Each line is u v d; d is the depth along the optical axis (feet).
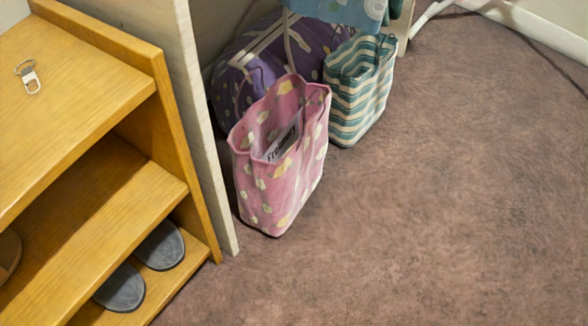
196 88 1.612
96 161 2.074
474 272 2.650
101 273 1.707
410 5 3.489
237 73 2.833
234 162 2.344
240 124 2.360
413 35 4.097
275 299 2.571
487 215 2.913
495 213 2.922
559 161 3.210
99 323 2.200
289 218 2.749
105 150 2.117
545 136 3.378
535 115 3.531
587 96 3.722
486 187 3.061
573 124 3.475
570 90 3.764
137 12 1.453
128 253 1.811
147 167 2.050
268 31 3.050
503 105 3.597
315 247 2.787
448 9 4.536
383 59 2.853
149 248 2.335
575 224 2.840
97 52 1.575
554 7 3.892
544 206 2.947
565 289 2.530
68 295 1.636
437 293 2.573
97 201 1.928
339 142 3.214
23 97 1.432
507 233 2.819
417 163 3.199
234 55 2.951
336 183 3.092
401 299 2.559
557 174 3.129
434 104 3.583
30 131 1.324
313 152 2.620
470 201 2.988
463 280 2.620
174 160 1.879
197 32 3.134
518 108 3.579
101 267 1.724
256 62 2.882
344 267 2.699
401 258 2.730
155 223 1.896
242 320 2.487
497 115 3.518
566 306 2.454
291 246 2.792
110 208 1.906
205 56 3.362
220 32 3.369
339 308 2.533
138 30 1.535
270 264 2.714
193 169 1.942
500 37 4.246
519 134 3.387
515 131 3.407
